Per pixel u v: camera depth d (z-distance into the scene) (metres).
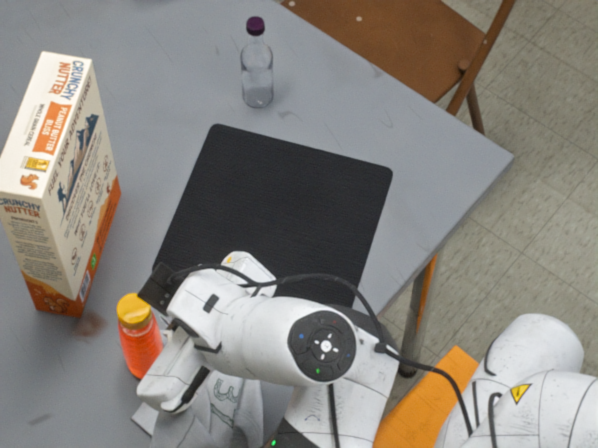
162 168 1.751
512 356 1.402
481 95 2.749
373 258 1.680
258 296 1.258
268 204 1.719
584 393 1.106
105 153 1.603
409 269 1.673
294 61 1.855
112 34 1.876
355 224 1.704
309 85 1.832
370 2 2.291
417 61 2.221
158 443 1.491
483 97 2.747
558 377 1.129
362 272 1.665
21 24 1.883
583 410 1.092
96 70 1.839
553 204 2.603
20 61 1.846
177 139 1.777
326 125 1.795
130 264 1.669
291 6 2.283
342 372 1.163
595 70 2.792
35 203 1.377
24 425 1.546
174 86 1.827
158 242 1.687
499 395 1.189
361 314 1.243
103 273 1.661
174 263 1.667
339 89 1.829
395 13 2.278
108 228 1.688
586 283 2.506
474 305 2.475
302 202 1.722
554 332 1.420
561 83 2.771
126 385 1.577
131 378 1.582
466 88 2.194
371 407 1.224
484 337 2.439
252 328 1.192
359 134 1.787
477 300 2.481
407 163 1.763
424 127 1.796
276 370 1.168
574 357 1.420
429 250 1.689
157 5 1.907
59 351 1.600
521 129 2.703
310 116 1.803
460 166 1.762
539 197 2.612
